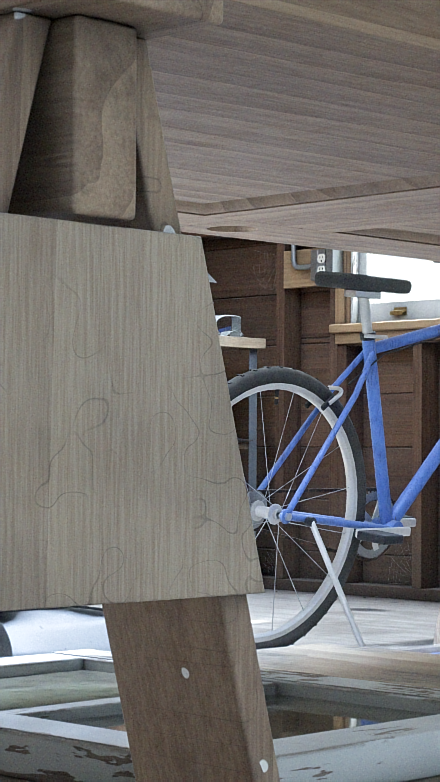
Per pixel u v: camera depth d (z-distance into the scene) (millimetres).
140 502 870
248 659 936
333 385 4528
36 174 859
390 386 6344
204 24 866
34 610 3656
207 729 952
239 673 932
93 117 849
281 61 1132
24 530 821
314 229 1979
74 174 842
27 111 842
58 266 837
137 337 870
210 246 6972
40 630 3487
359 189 1720
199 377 898
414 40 1084
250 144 1499
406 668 1740
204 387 901
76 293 844
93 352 851
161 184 900
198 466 897
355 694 1477
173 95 1295
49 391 832
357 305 6363
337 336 6373
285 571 6560
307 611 4478
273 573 6704
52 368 834
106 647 3549
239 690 932
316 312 6590
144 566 871
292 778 1161
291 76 1227
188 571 891
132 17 853
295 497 4332
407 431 6287
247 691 936
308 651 1884
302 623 4465
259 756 941
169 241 886
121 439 862
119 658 986
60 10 840
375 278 4455
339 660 1804
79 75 843
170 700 966
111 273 859
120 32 861
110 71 856
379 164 1598
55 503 834
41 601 827
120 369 862
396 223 1923
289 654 1855
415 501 6141
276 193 1780
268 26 1039
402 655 1852
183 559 889
